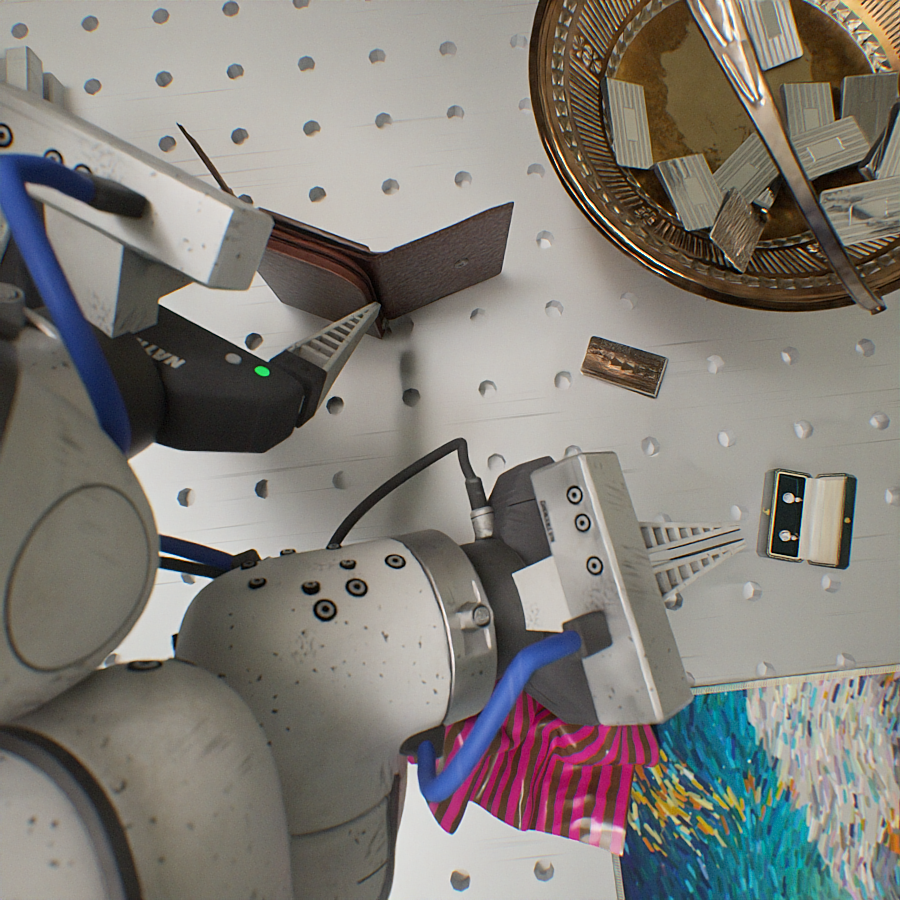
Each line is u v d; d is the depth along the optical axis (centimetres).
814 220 25.7
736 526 36.7
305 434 42.6
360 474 42.3
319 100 45.7
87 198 16.3
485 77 45.8
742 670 40.6
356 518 28.1
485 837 39.4
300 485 42.2
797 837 39.0
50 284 13.9
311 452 42.5
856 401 42.7
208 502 42.1
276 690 19.7
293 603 21.0
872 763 39.6
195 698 14.9
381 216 44.5
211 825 13.0
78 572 12.5
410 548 24.8
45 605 11.9
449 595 23.4
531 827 38.0
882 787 39.4
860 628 40.9
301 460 42.4
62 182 15.3
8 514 11.0
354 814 21.6
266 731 19.7
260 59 46.1
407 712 22.2
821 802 39.3
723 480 42.1
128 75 46.0
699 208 35.7
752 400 42.8
